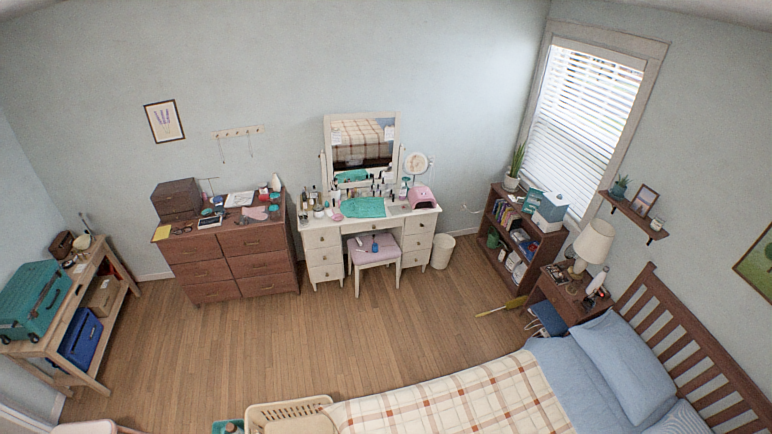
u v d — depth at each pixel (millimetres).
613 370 1297
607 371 1317
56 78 1232
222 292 2191
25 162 1397
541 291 2226
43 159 1475
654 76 1234
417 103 2157
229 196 2138
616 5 1332
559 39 1852
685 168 1192
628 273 1645
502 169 2799
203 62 1557
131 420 1460
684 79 1087
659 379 1197
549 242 2143
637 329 1539
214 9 1383
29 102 1226
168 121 1696
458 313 2423
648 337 1487
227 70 1639
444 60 1985
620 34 1363
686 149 1167
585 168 1935
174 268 1912
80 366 1417
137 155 1757
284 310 2364
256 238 1962
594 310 1703
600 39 1512
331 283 2628
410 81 2032
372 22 1702
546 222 2061
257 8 1461
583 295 1807
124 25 1240
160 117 1660
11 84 1108
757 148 812
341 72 1868
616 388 1242
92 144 1579
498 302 2518
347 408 1267
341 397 1829
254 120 1904
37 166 1480
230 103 1778
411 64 1951
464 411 1271
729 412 901
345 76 1893
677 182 1251
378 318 2363
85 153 1592
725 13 699
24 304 1042
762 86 732
